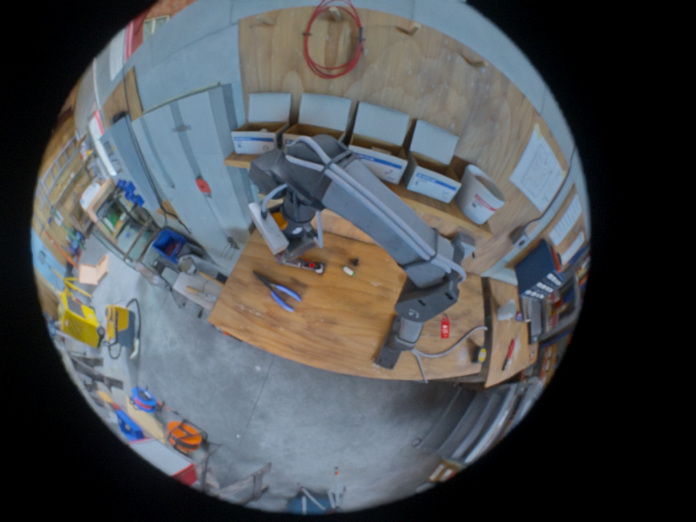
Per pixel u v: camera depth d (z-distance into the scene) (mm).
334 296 569
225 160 374
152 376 745
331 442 641
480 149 257
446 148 297
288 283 590
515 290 521
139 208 1188
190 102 306
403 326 299
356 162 187
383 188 185
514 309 383
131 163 567
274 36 203
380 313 534
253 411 799
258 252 655
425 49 145
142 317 1074
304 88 315
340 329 504
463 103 201
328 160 164
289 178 227
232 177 532
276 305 543
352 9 116
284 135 331
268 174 239
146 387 626
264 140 349
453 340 445
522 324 374
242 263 624
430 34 105
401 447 493
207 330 1155
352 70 251
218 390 861
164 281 1030
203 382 875
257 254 650
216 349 1073
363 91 286
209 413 701
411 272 187
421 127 289
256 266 621
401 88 248
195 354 1010
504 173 252
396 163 303
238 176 564
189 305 1256
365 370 421
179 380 823
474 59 92
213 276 985
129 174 587
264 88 329
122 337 730
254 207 275
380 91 273
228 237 948
